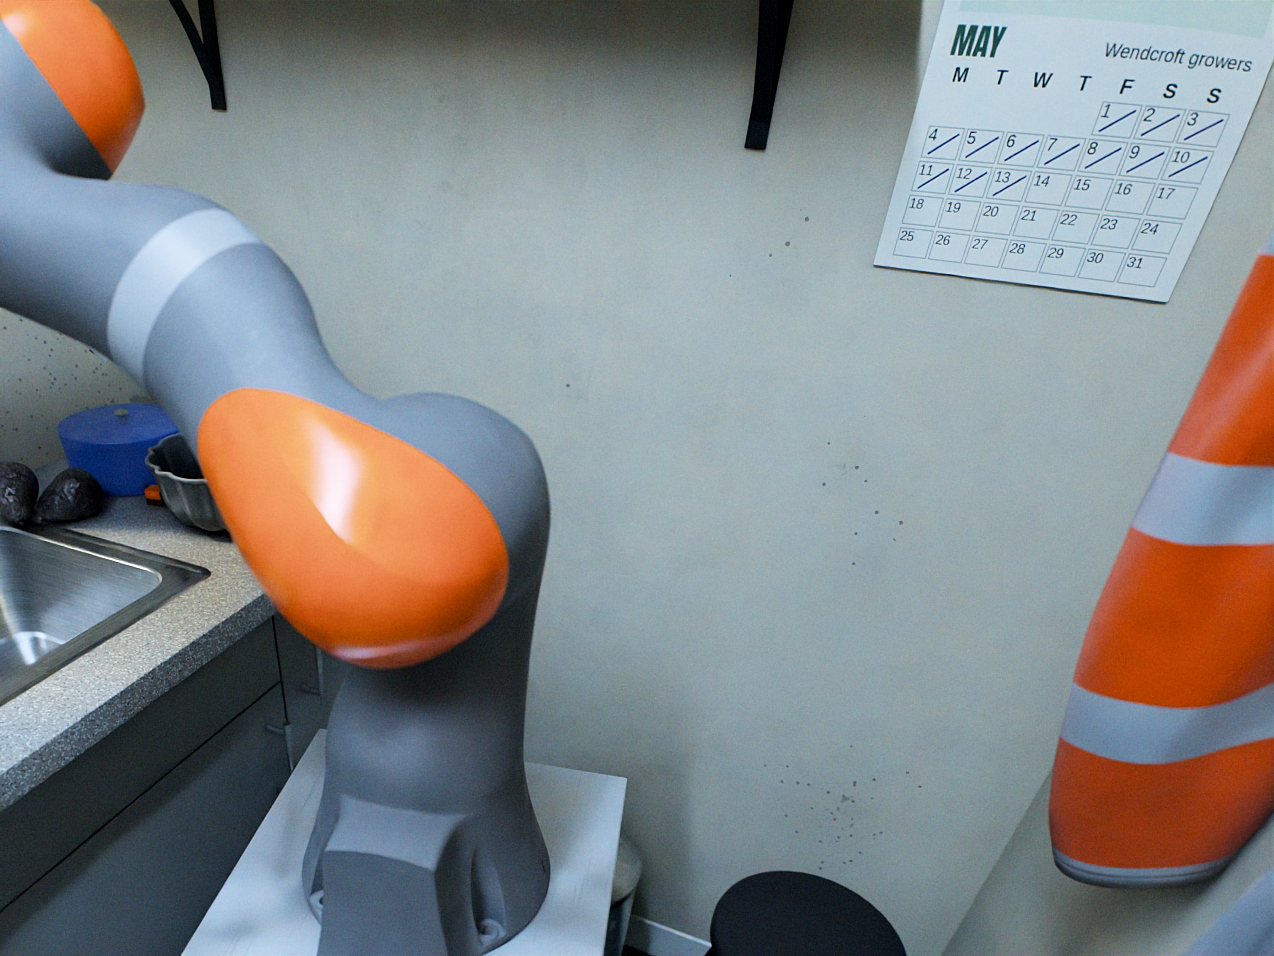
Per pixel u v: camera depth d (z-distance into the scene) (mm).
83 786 980
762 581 1243
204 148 1228
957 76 843
